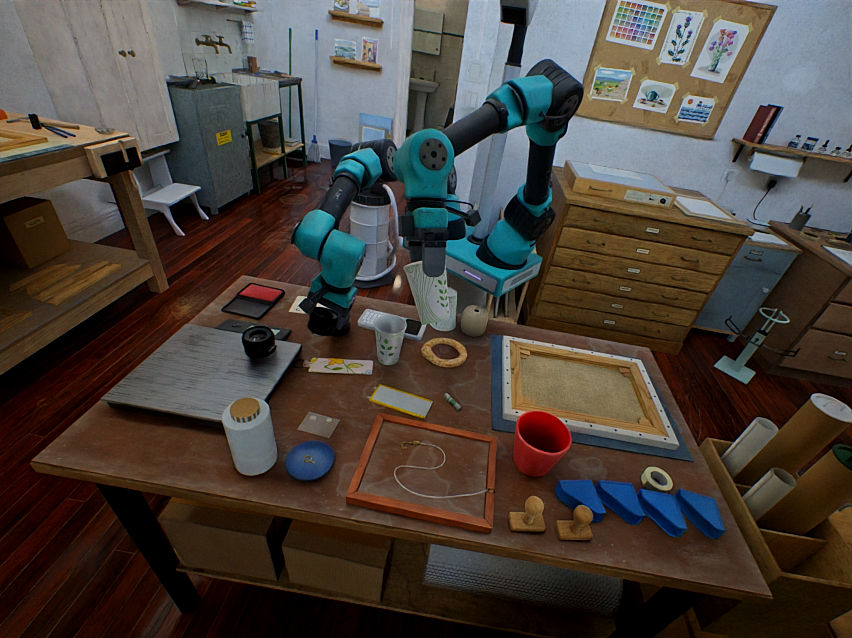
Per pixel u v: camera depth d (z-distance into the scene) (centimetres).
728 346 278.9
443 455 79.1
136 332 206.1
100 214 272.2
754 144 237.6
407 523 68.6
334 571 96.4
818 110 238.5
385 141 103.4
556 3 223.2
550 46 234.6
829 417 84.8
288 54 452.5
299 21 433.7
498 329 120.0
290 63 449.9
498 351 110.6
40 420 158.2
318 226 82.2
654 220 213.2
